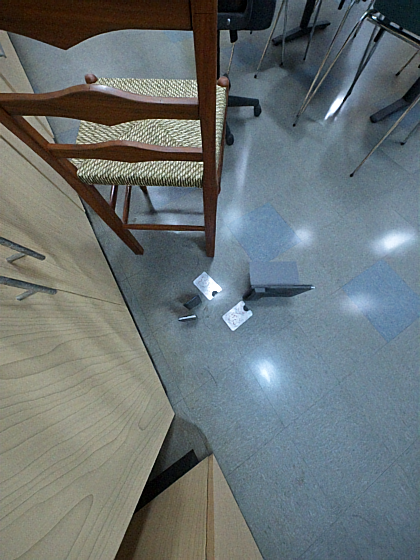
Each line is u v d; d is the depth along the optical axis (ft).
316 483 2.016
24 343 0.843
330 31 5.106
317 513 1.939
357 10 5.506
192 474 1.702
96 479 0.818
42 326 0.981
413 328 2.551
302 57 4.685
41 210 1.604
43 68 4.471
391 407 2.249
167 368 2.373
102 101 0.899
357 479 2.029
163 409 1.742
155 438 1.383
